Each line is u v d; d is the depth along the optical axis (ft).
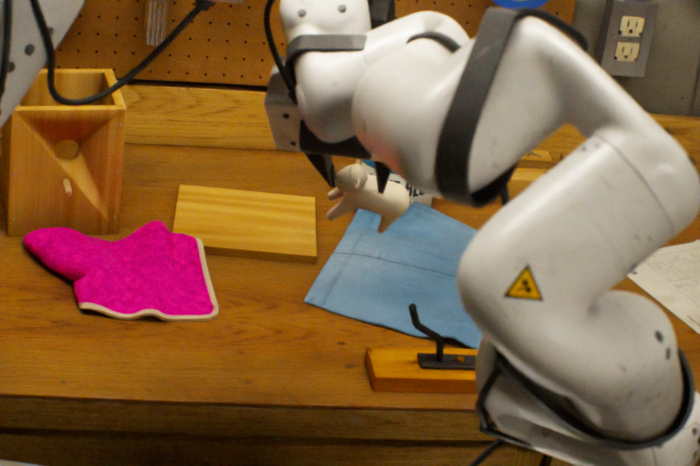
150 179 6.785
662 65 7.347
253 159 7.098
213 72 6.966
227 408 5.329
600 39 7.206
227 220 6.440
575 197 3.140
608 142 3.179
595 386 3.201
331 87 4.112
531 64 3.304
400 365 5.550
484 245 3.172
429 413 5.456
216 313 5.808
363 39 4.160
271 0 4.650
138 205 6.549
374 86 3.624
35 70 3.952
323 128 4.149
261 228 6.414
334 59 4.144
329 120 4.130
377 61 4.128
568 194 3.147
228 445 5.532
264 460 5.585
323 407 5.381
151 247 6.016
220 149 7.152
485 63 3.306
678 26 7.260
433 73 3.383
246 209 6.551
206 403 5.308
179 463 5.542
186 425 5.340
